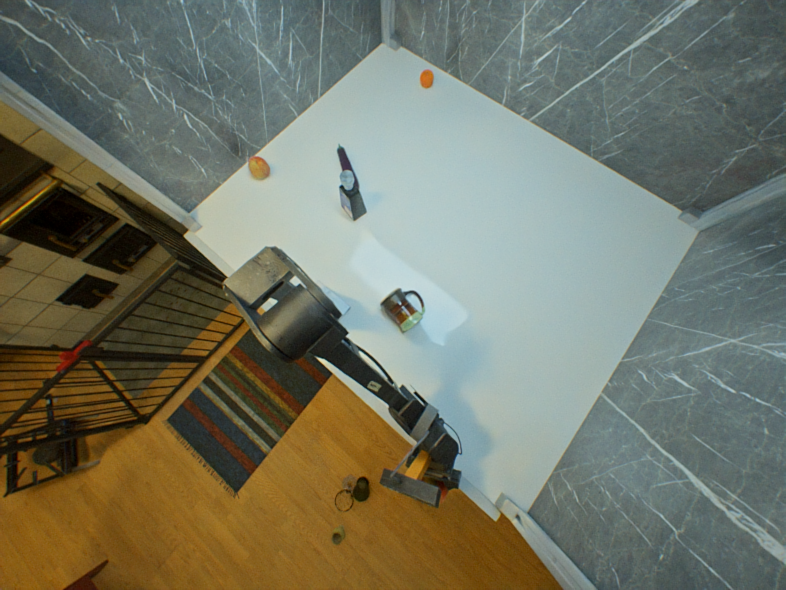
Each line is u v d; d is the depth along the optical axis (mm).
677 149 819
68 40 536
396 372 816
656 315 813
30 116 534
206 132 842
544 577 1403
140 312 1804
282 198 977
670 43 673
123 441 1604
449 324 850
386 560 1434
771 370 474
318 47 953
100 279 1568
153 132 737
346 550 1448
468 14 908
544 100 955
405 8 1027
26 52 508
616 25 709
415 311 800
